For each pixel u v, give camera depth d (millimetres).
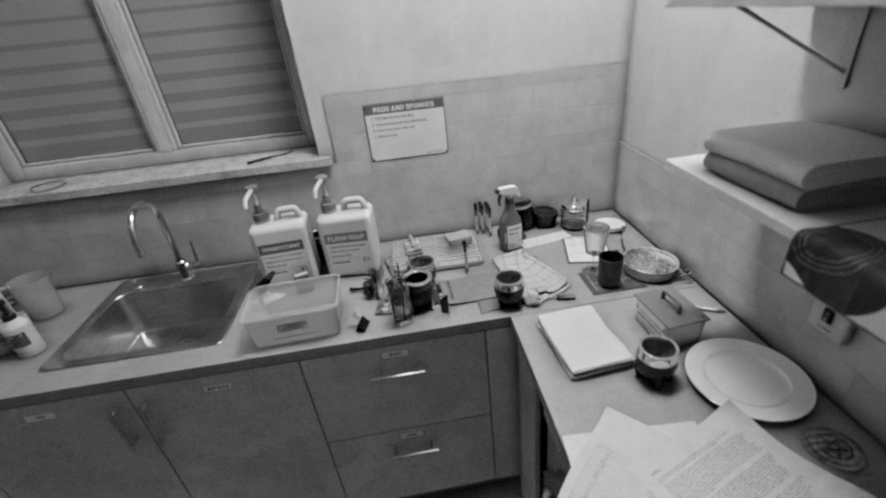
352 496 1664
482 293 1467
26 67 1564
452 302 1429
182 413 1353
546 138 1758
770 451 904
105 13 1499
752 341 1180
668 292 1208
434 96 1619
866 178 746
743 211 817
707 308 1298
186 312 1742
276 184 1688
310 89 1553
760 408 979
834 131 845
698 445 928
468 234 1708
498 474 1731
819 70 926
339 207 1595
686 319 1157
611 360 1117
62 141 1692
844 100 884
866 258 618
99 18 1514
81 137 1695
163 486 1492
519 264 1569
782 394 1014
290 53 1641
